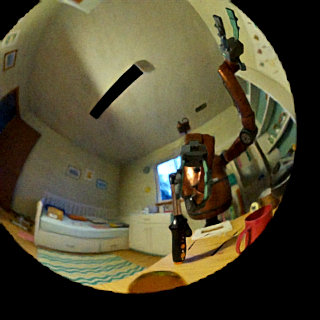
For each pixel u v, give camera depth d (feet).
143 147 8.115
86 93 4.686
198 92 4.464
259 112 1.942
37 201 3.042
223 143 4.304
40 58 2.588
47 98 4.575
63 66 3.377
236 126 3.954
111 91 4.449
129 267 1.120
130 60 3.569
